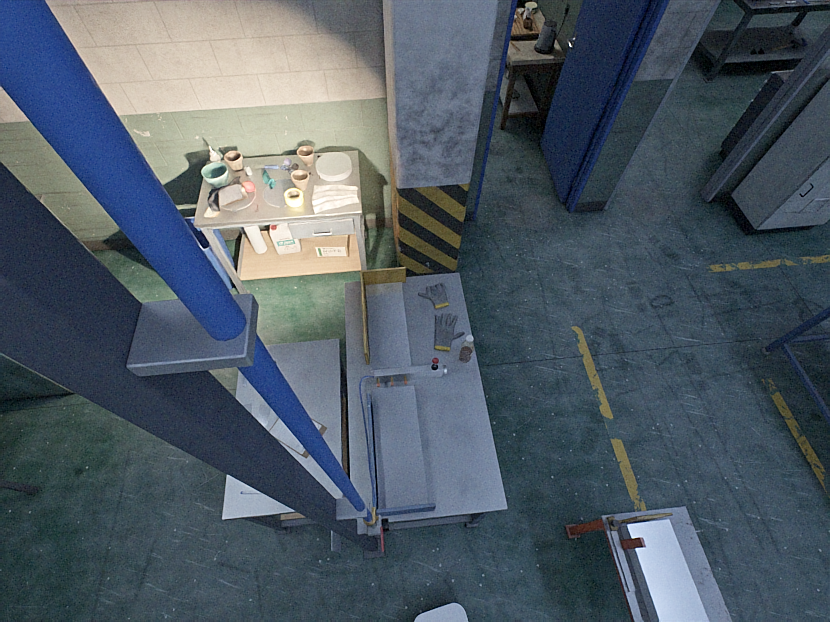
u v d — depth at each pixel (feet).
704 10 8.127
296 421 1.384
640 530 6.376
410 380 6.893
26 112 0.449
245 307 0.931
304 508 2.689
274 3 7.334
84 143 0.484
